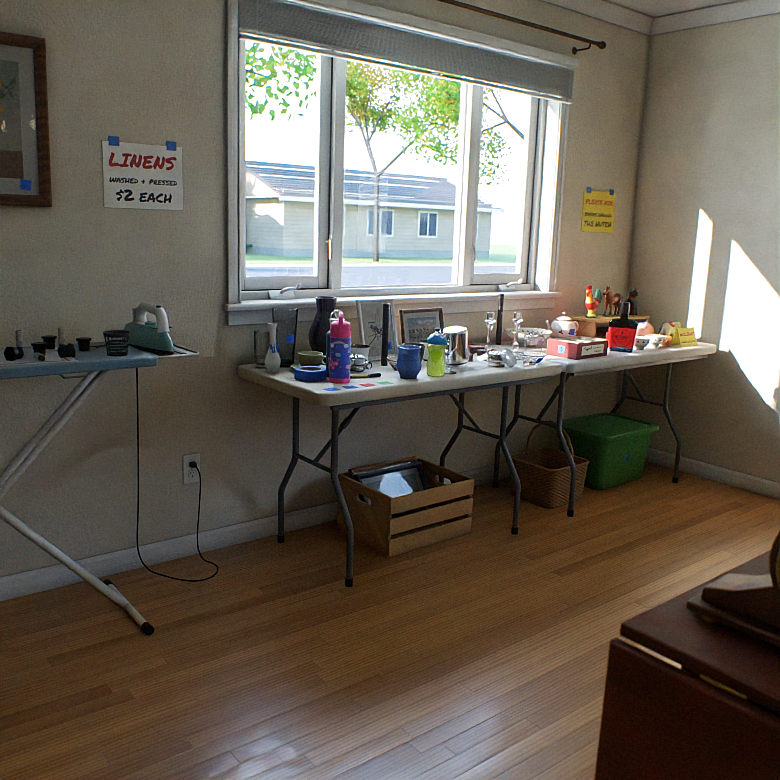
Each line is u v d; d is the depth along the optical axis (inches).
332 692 84.87
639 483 160.65
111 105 99.51
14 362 83.32
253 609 102.66
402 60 123.89
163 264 107.85
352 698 83.93
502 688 86.69
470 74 133.36
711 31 154.23
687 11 155.27
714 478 163.70
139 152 102.82
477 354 133.54
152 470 112.49
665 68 163.04
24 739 74.86
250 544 123.48
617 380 180.59
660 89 164.51
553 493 143.29
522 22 135.97
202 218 110.17
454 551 123.61
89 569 108.71
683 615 42.73
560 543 128.15
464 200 145.82
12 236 95.09
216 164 109.96
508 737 78.17
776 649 39.35
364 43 118.76
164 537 115.64
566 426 157.70
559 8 146.71
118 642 93.20
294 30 111.13
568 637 98.20
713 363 161.75
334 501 134.64
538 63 142.95
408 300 134.44
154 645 92.90
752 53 148.30
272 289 124.29
